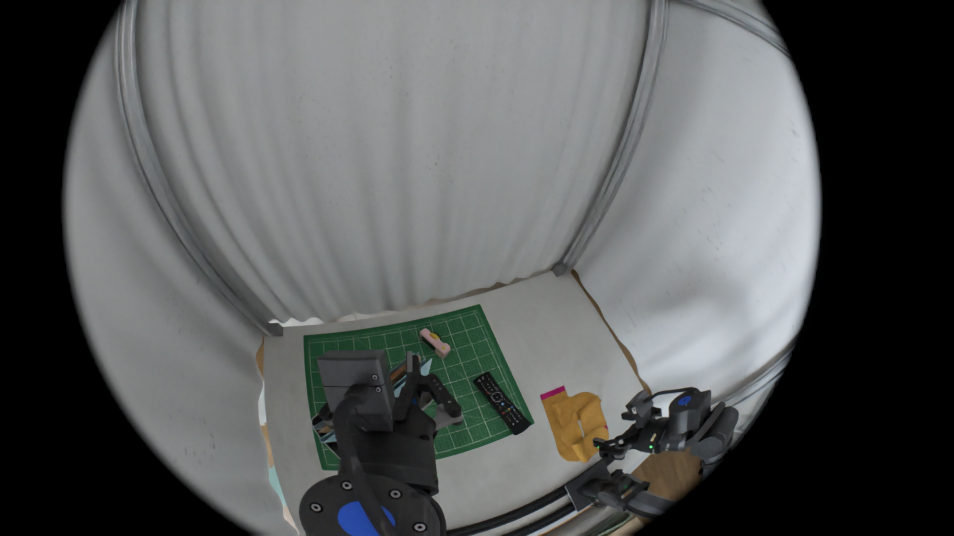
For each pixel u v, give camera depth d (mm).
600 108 485
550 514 175
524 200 608
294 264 496
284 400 437
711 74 236
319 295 594
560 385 536
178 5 96
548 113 460
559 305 769
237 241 405
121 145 121
